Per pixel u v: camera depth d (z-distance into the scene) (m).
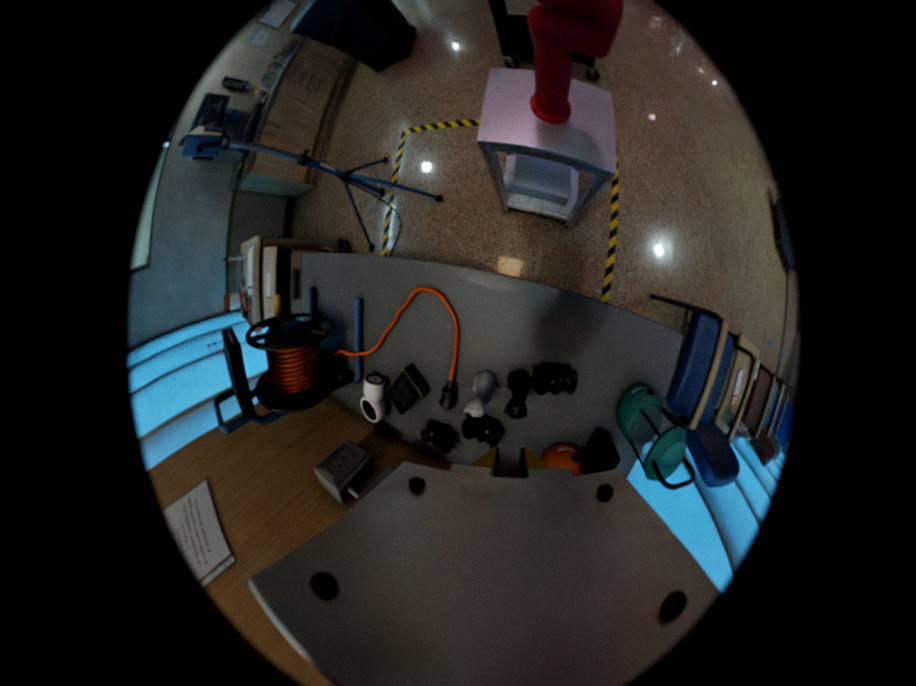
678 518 0.257
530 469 0.088
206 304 0.796
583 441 0.379
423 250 1.281
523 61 0.763
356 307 0.476
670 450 0.163
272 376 0.331
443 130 1.074
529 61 0.750
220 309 1.005
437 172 1.151
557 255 1.041
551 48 0.158
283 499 0.238
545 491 0.055
